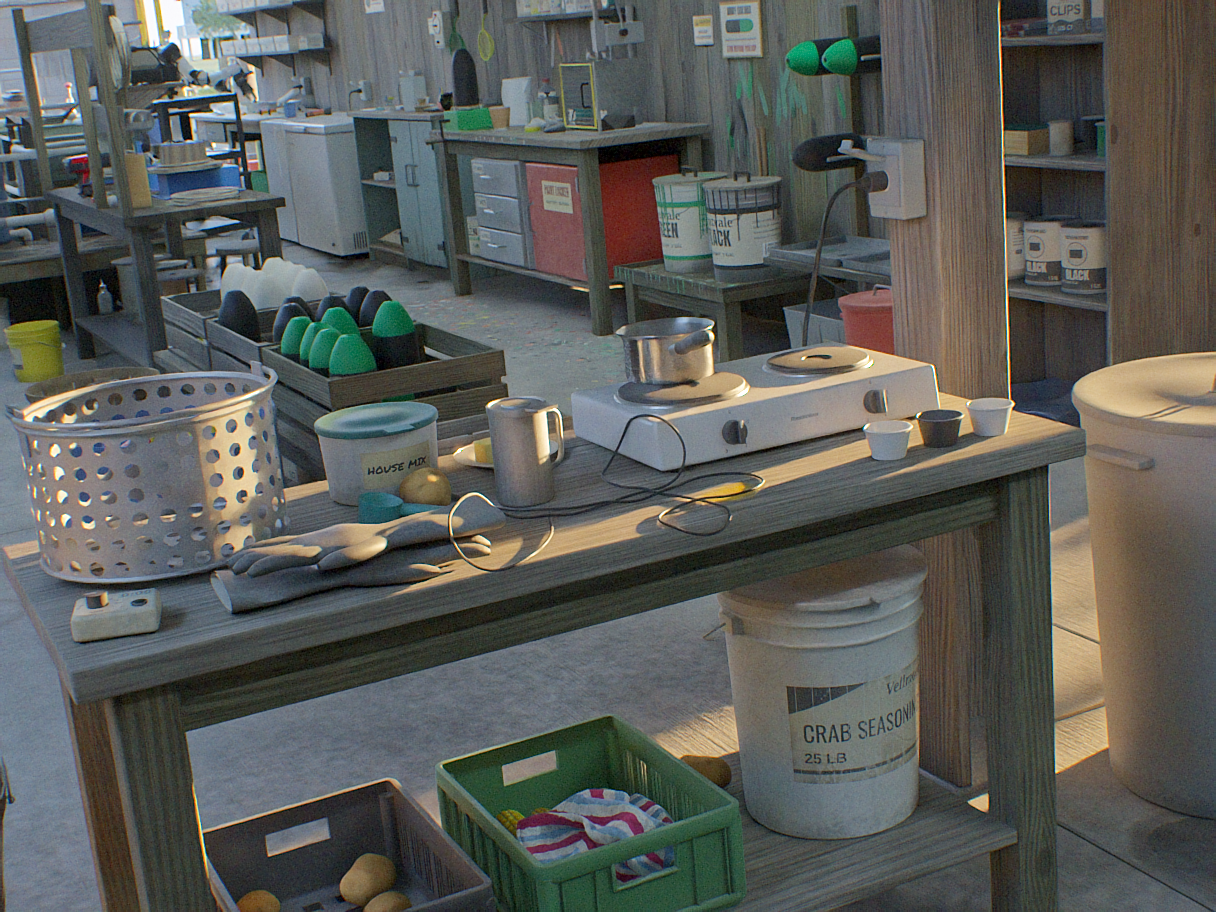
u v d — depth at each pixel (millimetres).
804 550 2171
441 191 9161
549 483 2163
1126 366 2992
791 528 2155
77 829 3128
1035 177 5514
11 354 7532
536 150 7666
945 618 2887
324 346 4527
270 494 2038
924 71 2652
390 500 2123
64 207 7686
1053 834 2440
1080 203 5384
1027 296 5086
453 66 8386
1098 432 2751
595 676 3627
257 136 12885
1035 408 5208
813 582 2385
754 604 2344
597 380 6525
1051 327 5622
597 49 7397
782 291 6531
